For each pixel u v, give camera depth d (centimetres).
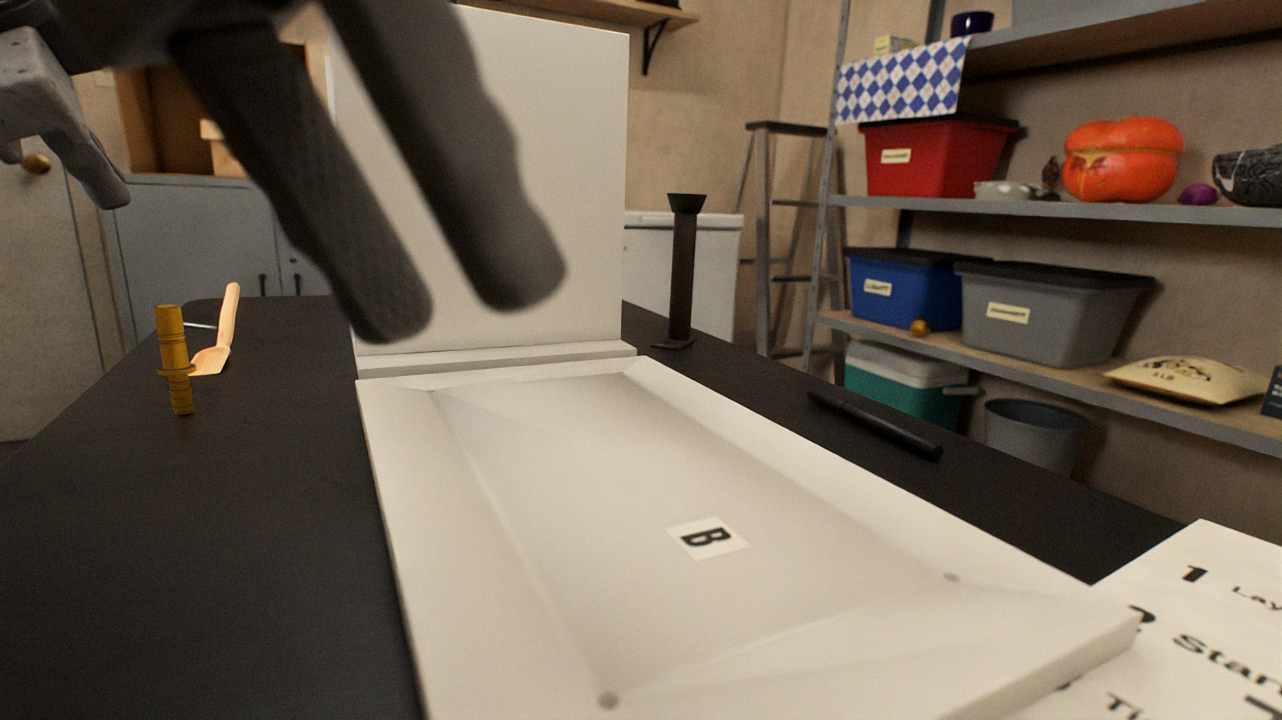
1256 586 30.2
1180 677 23.9
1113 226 184.8
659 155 292.0
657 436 41.2
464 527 29.0
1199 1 127.1
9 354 206.5
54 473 35.8
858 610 24.4
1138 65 175.9
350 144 52.2
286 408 47.7
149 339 65.4
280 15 15.8
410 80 12.2
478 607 23.5
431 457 36.4
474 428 41.1
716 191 310.5
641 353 69.4
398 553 26.7
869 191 221.2
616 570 26.3
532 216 14.2
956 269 186.9
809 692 20.2
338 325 75.9
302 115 15.8
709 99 296.2
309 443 41.6
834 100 218.6
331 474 37.3
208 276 186.0
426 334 58.9
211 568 27.9
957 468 42.6
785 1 301.0
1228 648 25.7
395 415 42.8
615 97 61.2
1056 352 167.7
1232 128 158.9
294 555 29.1
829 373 297.8
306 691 21.4
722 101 299.5
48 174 199.7
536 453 37.6
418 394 47.3
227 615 25.0
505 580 25.2
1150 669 24.3
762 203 256.0
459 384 50.2
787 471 36.7
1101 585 29.6
